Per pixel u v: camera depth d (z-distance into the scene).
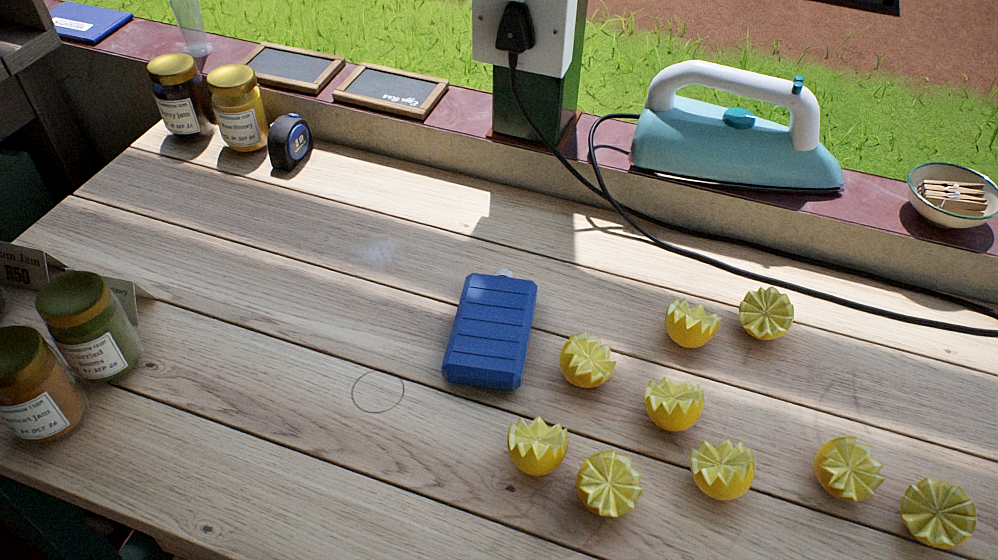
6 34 1.168
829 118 2.609
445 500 0.731
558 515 0.722
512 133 1.029
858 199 0.962
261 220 1.017
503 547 0.698
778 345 0.876
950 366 0.858
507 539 0.704
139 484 0.738
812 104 0.891
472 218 1.027
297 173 1.091
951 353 0.871
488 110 1.094
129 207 1.032
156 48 1.206
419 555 0.692
